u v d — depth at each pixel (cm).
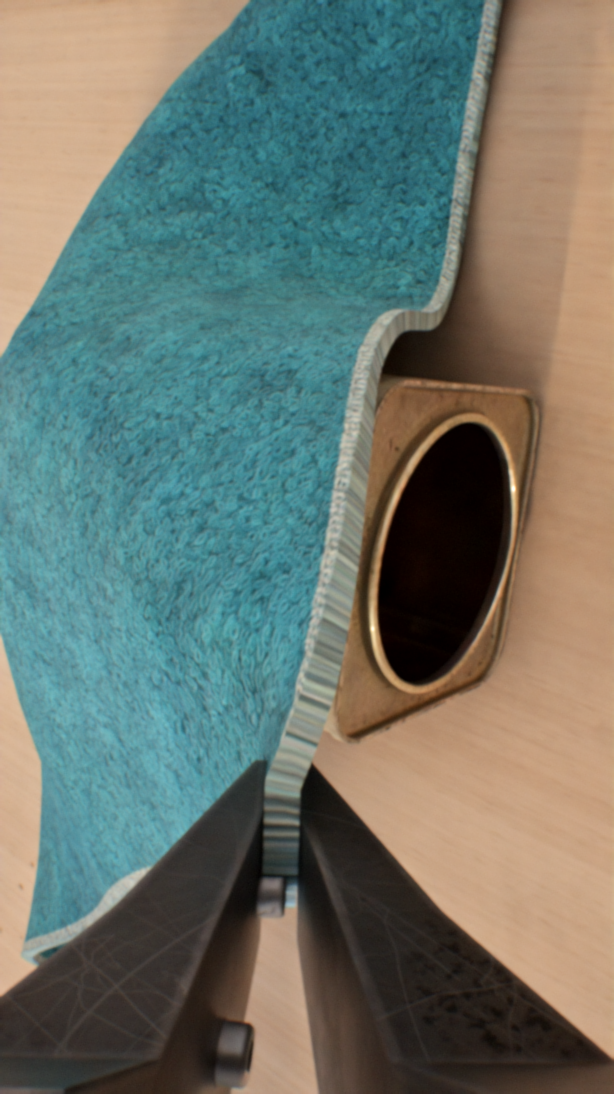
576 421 22.9
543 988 24.9
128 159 26.7
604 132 21.8
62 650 20.3
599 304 22.3
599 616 23.0
